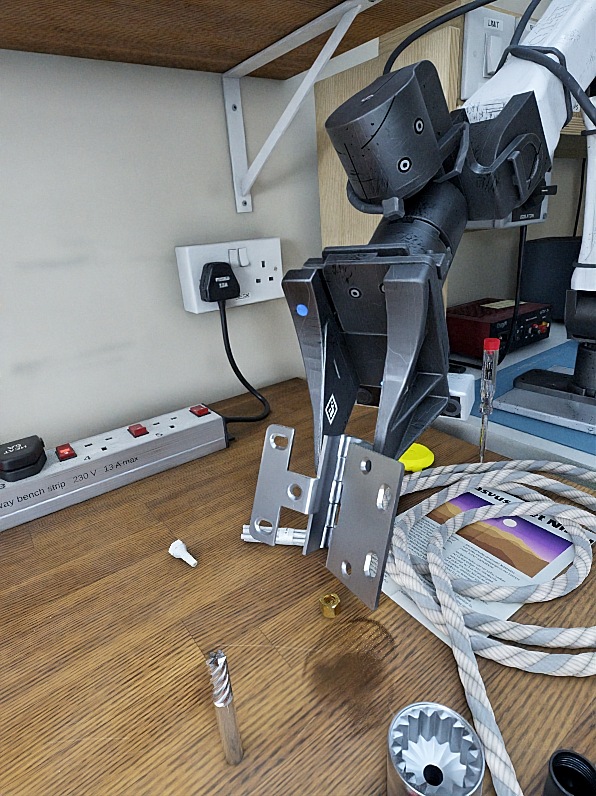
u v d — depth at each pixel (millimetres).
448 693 266
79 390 599
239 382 742
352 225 659
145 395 654
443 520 411
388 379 248
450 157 311
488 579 344
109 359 612
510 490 437
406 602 329
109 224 569
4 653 314
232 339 714
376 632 308
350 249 251
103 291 585
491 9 508
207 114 604
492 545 377
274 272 679
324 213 699
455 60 488
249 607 336
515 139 308
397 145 263
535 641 286
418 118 262
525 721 249
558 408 578
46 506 461
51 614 343
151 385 656
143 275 609
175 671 292
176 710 269
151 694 279
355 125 258
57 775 241
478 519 401
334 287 260
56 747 254
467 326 807
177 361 669
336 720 257
